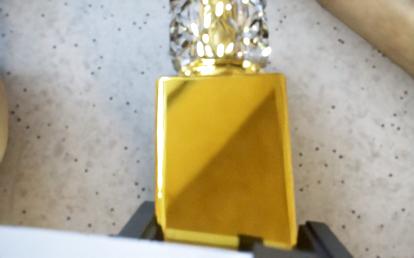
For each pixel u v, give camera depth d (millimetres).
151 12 185
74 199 170
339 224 165
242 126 112
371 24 167
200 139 112
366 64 177
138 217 112
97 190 170
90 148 174
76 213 169
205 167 110
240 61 134
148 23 184
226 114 113
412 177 167
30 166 173
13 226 169
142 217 112
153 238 105
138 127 175
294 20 182
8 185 172
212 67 132
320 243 112
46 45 184
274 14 183
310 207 166
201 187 109
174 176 110
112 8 186
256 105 113
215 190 109
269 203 108
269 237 106
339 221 165
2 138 147
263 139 111
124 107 177
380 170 168
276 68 178
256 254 55
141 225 105
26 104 179
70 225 168
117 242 57
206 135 112
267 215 107
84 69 181
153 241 105
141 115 176
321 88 176
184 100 114
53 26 186
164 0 186
